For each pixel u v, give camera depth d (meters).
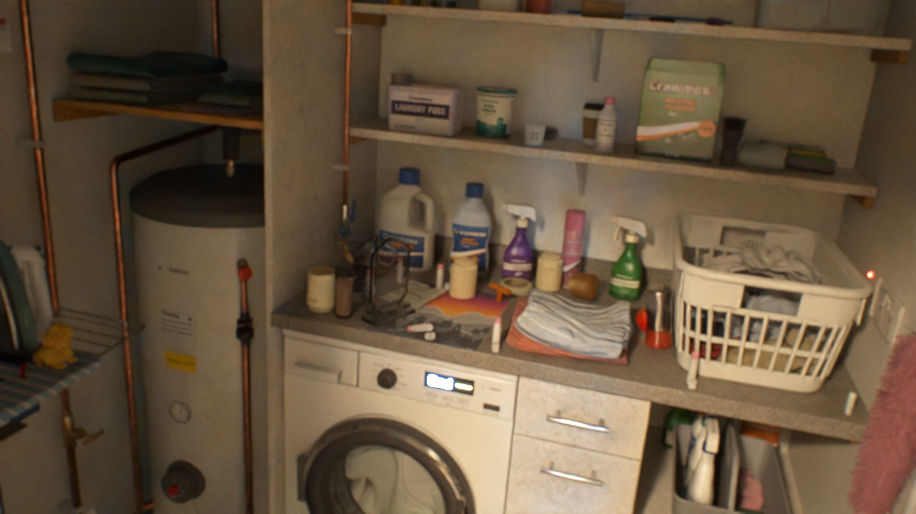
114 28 1.936
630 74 1.925
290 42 1.613
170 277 1.850
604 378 1.498
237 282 1.852
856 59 1.760
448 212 2.185
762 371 1.475
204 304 1.855
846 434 1.381
